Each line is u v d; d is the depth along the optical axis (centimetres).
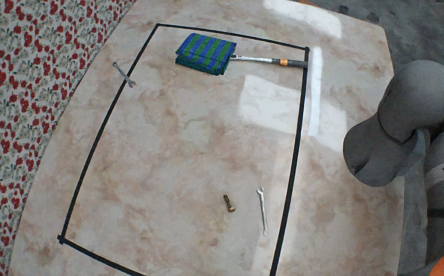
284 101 94.6
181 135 88.3
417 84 48.1
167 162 83.9
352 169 81.3
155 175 81.8
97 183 80.0
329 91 97.1
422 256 136.6
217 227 74.8
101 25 103.0
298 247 71.8
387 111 58.9
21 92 67.5
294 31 112.3
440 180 40.1
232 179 81.5
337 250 70.8
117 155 84.7
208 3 121.4
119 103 94.2
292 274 68.0
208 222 75.4
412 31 244.7
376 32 115.9
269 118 91.4
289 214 76.5
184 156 84.9
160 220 75.4
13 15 53.4
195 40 104.2
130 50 106.8
